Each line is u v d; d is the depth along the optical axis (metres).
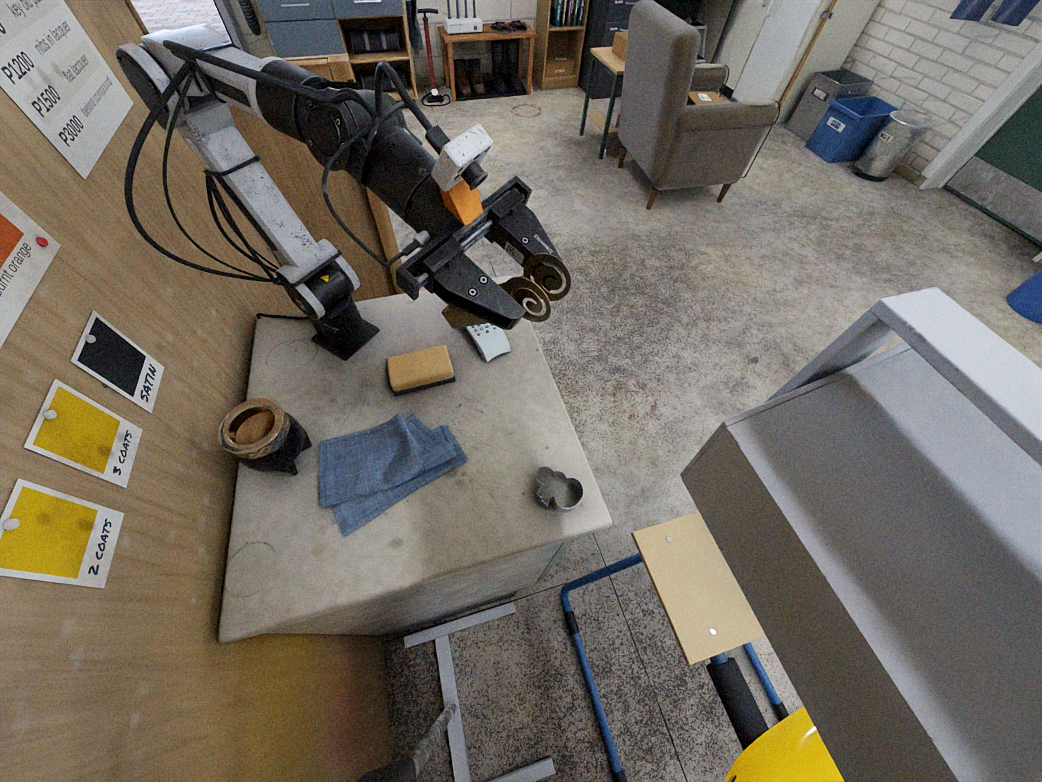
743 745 0.521
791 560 0.176
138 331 0.464
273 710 0.563
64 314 0.374
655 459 1.555
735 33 3.366
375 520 0.538
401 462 0.572
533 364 0.697
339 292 0.615
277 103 0.328
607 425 1.638
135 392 0.438
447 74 3.524
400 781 0.325
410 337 0.727
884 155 2.702
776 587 0.195
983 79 2.385
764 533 0.191
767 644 1.211
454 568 0.506
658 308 2.038
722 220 2.505
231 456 0.598
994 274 2.264
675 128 2.116
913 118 2.541
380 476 0.569
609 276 2.172
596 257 2.263
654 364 1.827
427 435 0.608
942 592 0.142
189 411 0.524
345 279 0.617
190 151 0.673
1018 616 0.132
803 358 1.869
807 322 2.006
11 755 0.263
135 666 0.367
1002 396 0.128
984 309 2.093
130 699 0.355
